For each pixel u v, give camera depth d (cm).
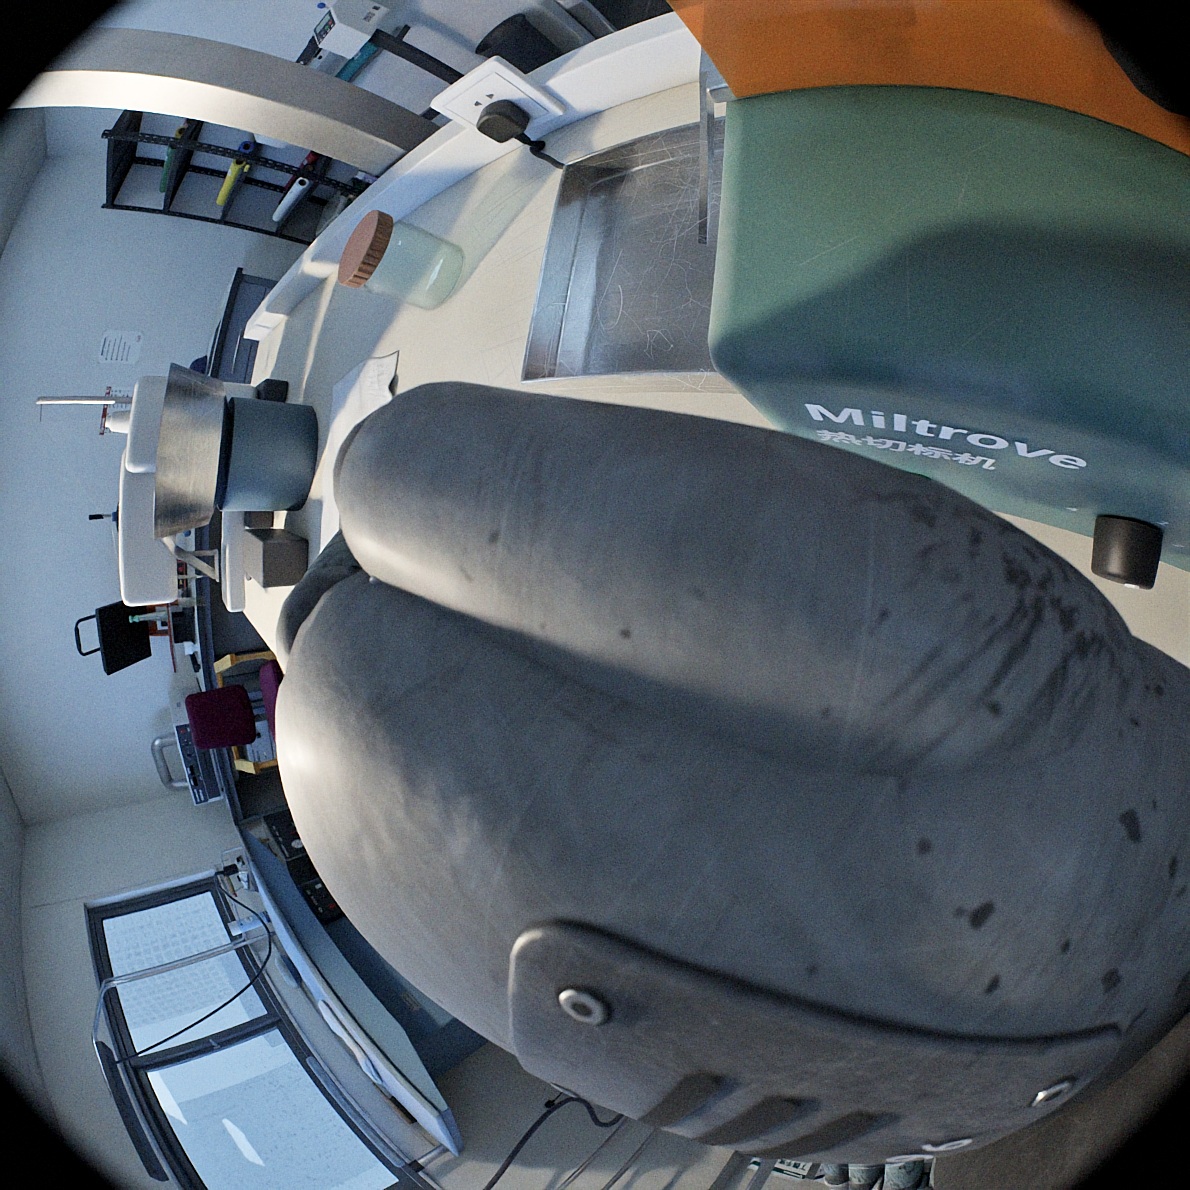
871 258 5.8
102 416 148.2
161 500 37.9
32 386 99.6
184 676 228.0
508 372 31.9
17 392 91.2
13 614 116.1
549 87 21.3
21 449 104.9
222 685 177.4
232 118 18.5
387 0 55.5
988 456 8.0
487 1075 120.3
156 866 159.3
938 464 10.4
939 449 8.8
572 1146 89.9
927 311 5.4
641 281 22.1
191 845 189.5
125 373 152.4
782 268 6.8
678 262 20.6
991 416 5.8
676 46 15.6
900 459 11.2
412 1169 61.3
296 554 57.3
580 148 26.0
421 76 109.7
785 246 6.7
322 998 103.6
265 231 187.0
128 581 52.4
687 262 20.3
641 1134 97.1
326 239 45.6
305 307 63.3
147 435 48.6
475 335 34.0
